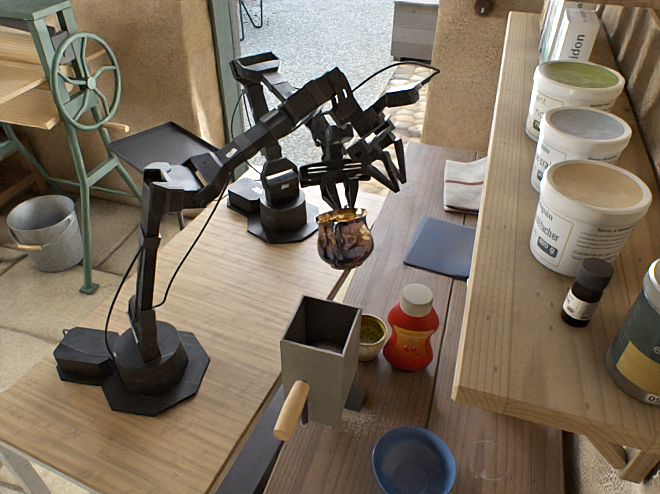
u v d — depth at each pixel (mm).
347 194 1032
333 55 4661
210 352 1079
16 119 1959
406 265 1181
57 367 1035
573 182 509
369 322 979
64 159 2756
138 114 2422
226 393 1002
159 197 800
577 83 696
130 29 2167
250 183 1493
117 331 1122
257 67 1196
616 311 495
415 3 4200
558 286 521
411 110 3778
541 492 779
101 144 2614
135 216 2707
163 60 2202
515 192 656
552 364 445
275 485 783
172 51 2165
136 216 2707
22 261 2421
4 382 1896
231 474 1379
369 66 4453
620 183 508
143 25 2137
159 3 2050
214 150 2081
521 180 679
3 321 2129
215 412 969
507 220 609
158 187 776
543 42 1053
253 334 1119
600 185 505
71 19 1869
